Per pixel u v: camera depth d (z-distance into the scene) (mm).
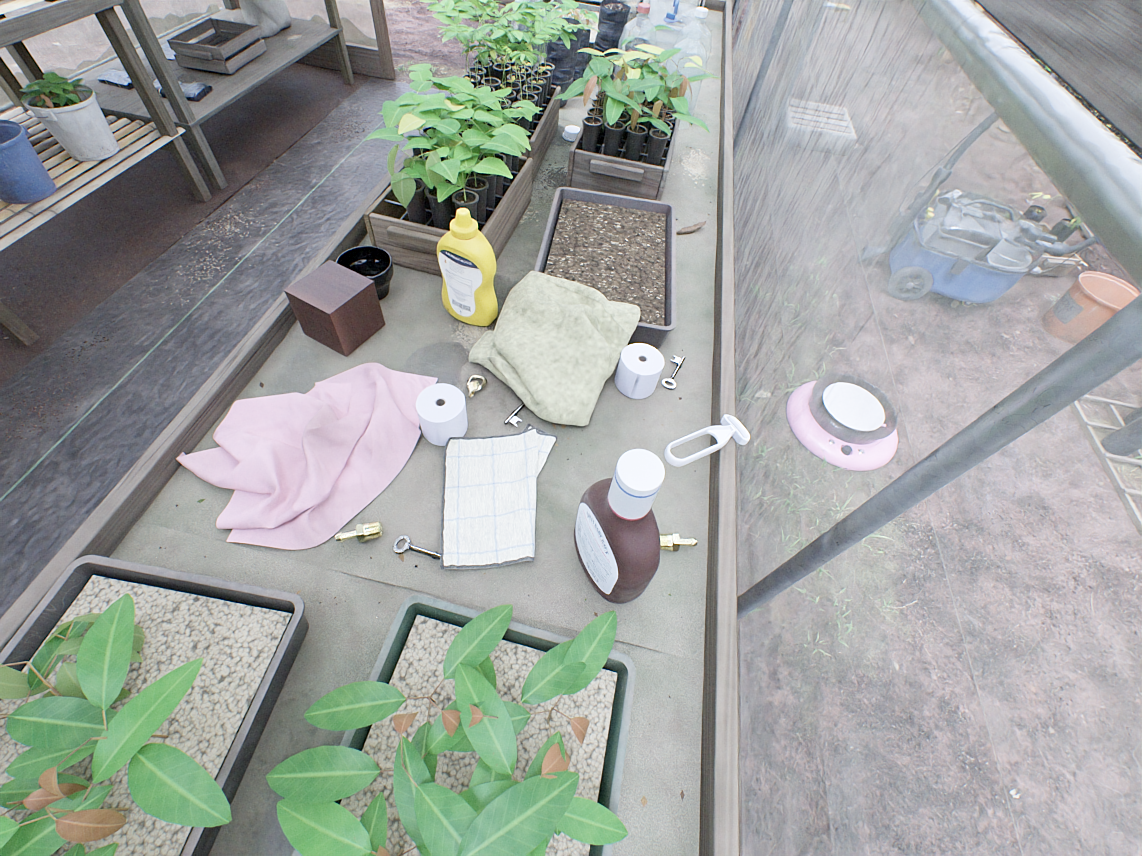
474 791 373
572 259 878
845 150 3099
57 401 1582
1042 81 486
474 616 491
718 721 478
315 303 696
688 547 619
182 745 424
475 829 337
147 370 1683
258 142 2639
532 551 591
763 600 692
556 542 613
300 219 2261
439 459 669
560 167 1166
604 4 1383
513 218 963
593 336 719
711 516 639
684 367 808
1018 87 499
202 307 1880
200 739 427
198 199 2275
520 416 722
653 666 536
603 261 881
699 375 801
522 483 646
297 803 369
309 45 2730
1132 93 332
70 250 2012
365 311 749
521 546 592
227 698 447
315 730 478
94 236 2075
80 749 378
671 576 594
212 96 2280
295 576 562
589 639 447
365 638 530
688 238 1031
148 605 487
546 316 767
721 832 428
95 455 1480
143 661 459
